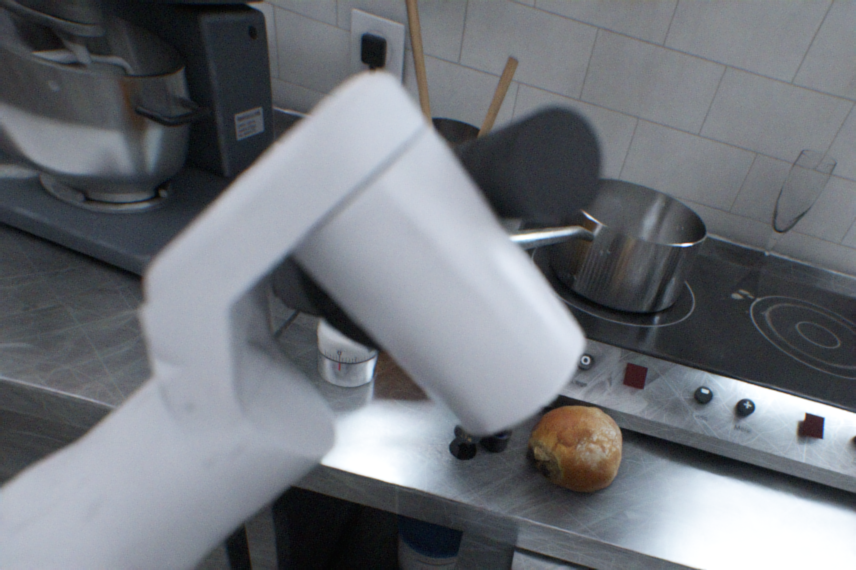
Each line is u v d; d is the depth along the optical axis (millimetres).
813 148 932
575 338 227
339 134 168
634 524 579
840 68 863
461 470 579
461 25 900
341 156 170
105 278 671
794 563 590
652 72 900
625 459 646
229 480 211
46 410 559
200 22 713
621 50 888
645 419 654
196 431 199
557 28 883
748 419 666
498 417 220
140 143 652
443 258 189
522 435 637
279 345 655
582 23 874
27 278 642
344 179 172
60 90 596
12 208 672
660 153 971
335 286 197
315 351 661
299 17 931
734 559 576
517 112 966
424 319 196
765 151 945
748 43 859
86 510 210
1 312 598
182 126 687
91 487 210
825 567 595
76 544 211
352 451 566
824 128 912
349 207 176
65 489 212
